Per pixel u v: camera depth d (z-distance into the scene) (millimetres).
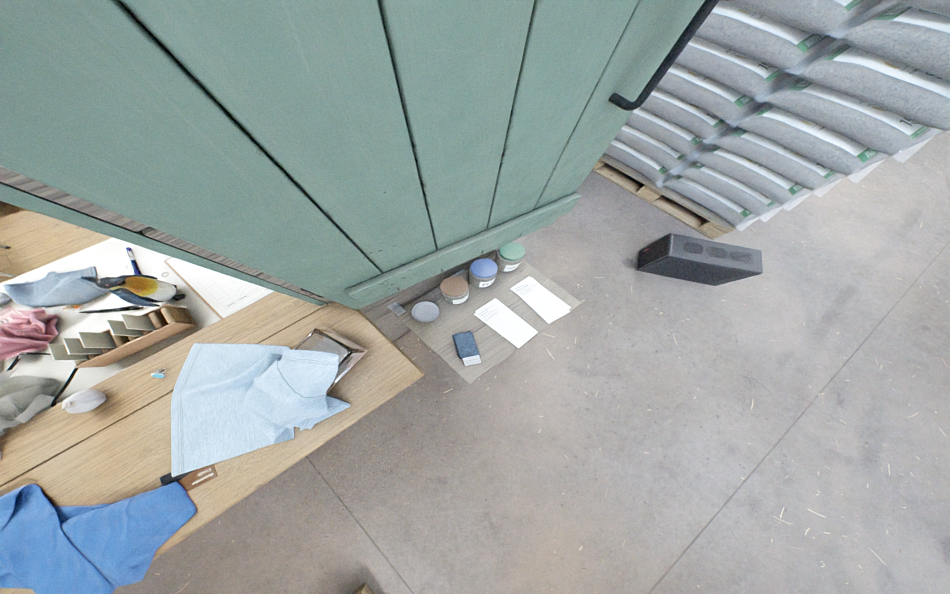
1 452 471
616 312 1576
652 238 1786
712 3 206
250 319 572
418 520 1179
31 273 650
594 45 231
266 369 475
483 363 847
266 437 484
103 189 159
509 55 203
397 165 251
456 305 922
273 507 1189
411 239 399
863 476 1270
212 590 1080
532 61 217
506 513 1193
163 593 1075
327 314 579
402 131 220
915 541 1177
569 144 362
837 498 1234
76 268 658
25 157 132
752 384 1427
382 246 377
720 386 1421
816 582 1118
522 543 1153
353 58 158
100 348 542
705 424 1348
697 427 1342
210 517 440
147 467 465
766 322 1566
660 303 1602
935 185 2014
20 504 438
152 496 437
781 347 1509
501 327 889
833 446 1318
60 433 484
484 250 614
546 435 1317
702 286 1651
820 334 1542
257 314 577
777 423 1355
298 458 475
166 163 162
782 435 1333
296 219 254
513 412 1355
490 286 952
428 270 515
